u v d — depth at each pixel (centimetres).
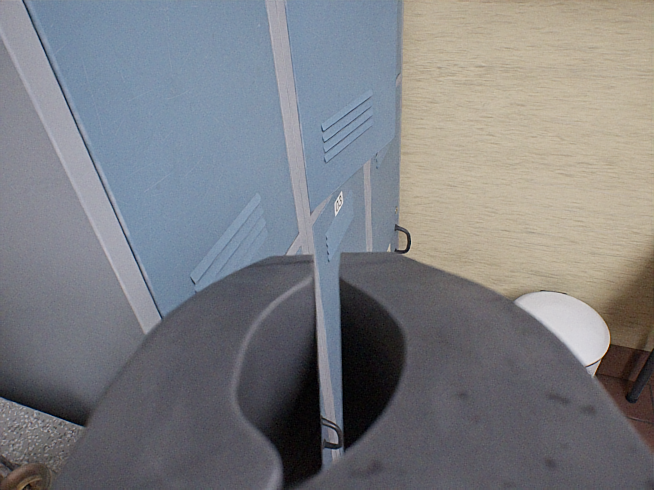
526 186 120.3
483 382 6.0
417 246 144.2
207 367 6.5
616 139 106.0
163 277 38.1
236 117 44.8
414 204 135.1
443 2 100.6
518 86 106.1
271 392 8.6
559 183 116.9
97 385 47.4
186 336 7.2
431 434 5.3
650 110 100.1
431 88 112.9
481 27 101.1
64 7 26.0
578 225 122.2
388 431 5.3
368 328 9.0
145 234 35.3
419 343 6.9
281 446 9.4
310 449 11.1
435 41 106.0
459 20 101.7
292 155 58.5
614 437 5.1
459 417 5.5
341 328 10.5
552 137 110.5
